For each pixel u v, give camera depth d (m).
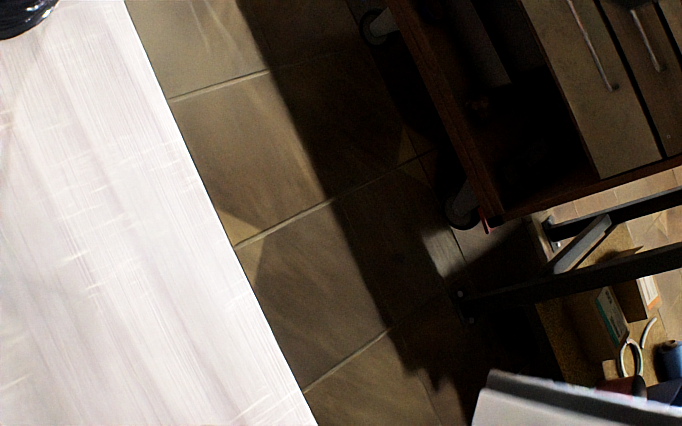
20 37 0.349
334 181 1.530
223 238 0.401
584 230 1.796
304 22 1.596
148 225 0.373
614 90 1.282
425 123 1.772
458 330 1.660
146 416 0.344
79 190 0.352
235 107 1.414
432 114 1.799
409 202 1.662
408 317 1.569
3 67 0.339
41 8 0.350
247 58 1.464
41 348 0.319
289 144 1.478
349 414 1.399
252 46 1.481
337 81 1.614
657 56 1.224
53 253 0.335
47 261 0.332
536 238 1.958
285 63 1.528
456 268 1.709
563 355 1.529
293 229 1.429
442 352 1.608
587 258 1.690
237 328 0.391
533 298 1.528
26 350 0.314
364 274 1.518
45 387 0.315
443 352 1.611
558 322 1.545
